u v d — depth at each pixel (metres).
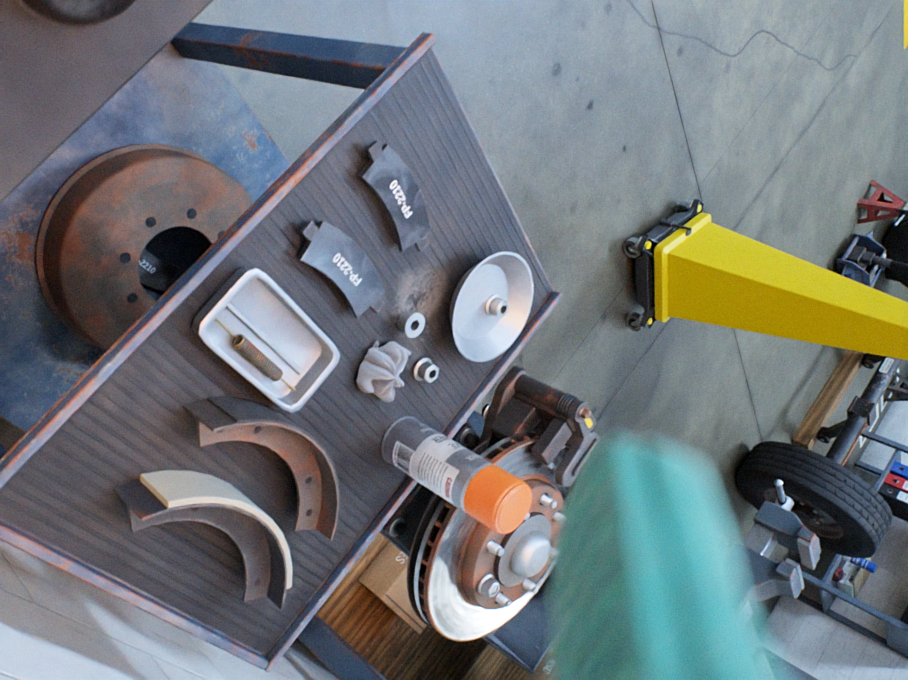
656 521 0.067
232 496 0.787
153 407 0.755
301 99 1.678
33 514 0.703
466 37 1.949
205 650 1.323
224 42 1.061
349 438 0.955
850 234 4.365
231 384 0.810
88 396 0.691
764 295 2.523
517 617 2.513
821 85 3.490
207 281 0.753
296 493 0.921
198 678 1.147
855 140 3.980
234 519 0.824
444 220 0.953
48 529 0.718
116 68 0.454
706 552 0.064
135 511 0.719
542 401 1.191
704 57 2.744
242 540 0.841
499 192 1.007
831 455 4.159
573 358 2.758
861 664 5.291
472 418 1.956
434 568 1.089
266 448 0.869
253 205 0.764
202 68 1.217
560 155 2.354
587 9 2.233
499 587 1.182
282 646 0.971
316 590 1.000
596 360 2.871
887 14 3.769
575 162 2.416
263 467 0.874
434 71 0.869
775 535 1.661
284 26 1.598
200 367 0.777
